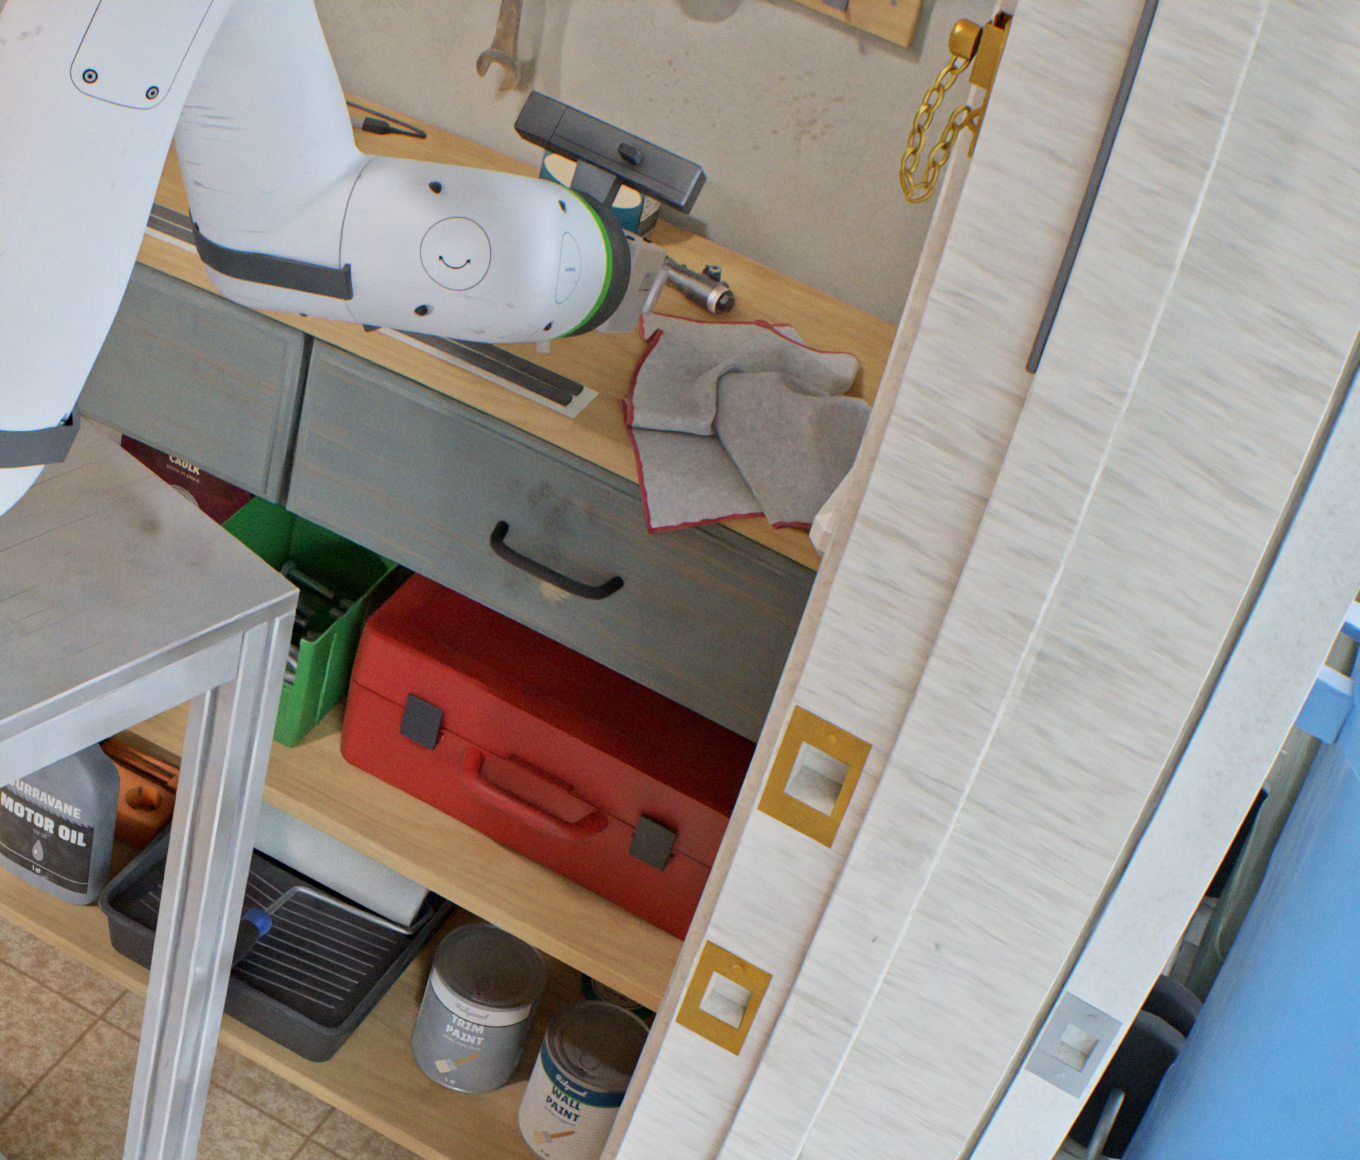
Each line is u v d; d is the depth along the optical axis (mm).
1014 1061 1067
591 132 1367
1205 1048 1801
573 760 1855
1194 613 829
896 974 1031
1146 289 748
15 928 2418
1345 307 712
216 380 1726
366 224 1257
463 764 1896
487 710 1878
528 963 2149
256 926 2208
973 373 829
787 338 1667
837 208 1712
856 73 1626
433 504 1679
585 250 1283
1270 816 2224
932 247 834
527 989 2126
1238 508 789
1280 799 2168
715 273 1680
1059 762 910
